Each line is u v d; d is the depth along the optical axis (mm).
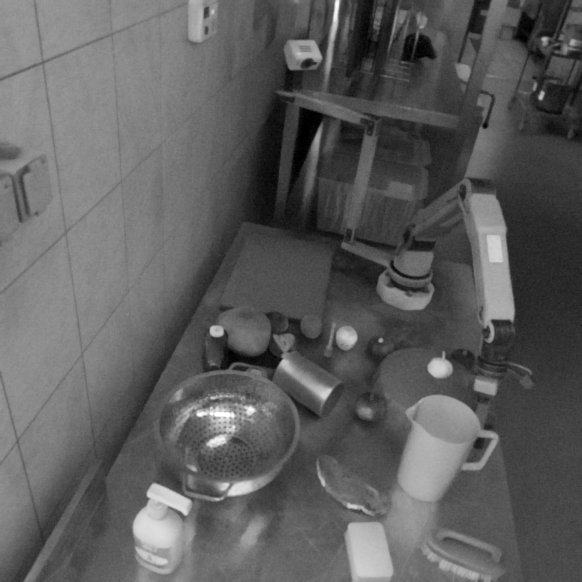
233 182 2055
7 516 897
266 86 2313
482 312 1216
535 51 9543
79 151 893
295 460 1206
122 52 973
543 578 1963
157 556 940
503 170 5200
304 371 1298
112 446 1324
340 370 1456
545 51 5835
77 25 815
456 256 3760
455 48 8177
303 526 1082
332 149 2932
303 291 1699
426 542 1050
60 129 825
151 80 1122
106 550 996
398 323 1653
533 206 4607
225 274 1747
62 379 994
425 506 1154
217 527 1058
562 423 2599
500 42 10908
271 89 2438
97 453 1236
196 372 1384
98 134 945
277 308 1613
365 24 1905
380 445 1269
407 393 1348
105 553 992
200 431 1198
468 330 1669
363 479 1188
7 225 648
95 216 995
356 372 1457
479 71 1672
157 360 1549
